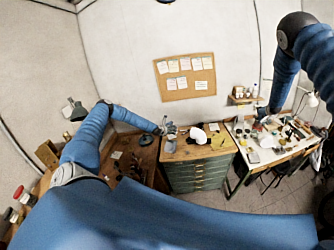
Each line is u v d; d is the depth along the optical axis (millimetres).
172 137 1118
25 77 247
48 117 463
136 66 910
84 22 571
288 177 940
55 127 522
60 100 571
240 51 738
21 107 250
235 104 1065
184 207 124
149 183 738
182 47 796
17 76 191
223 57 805
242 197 1083
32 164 286
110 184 761
